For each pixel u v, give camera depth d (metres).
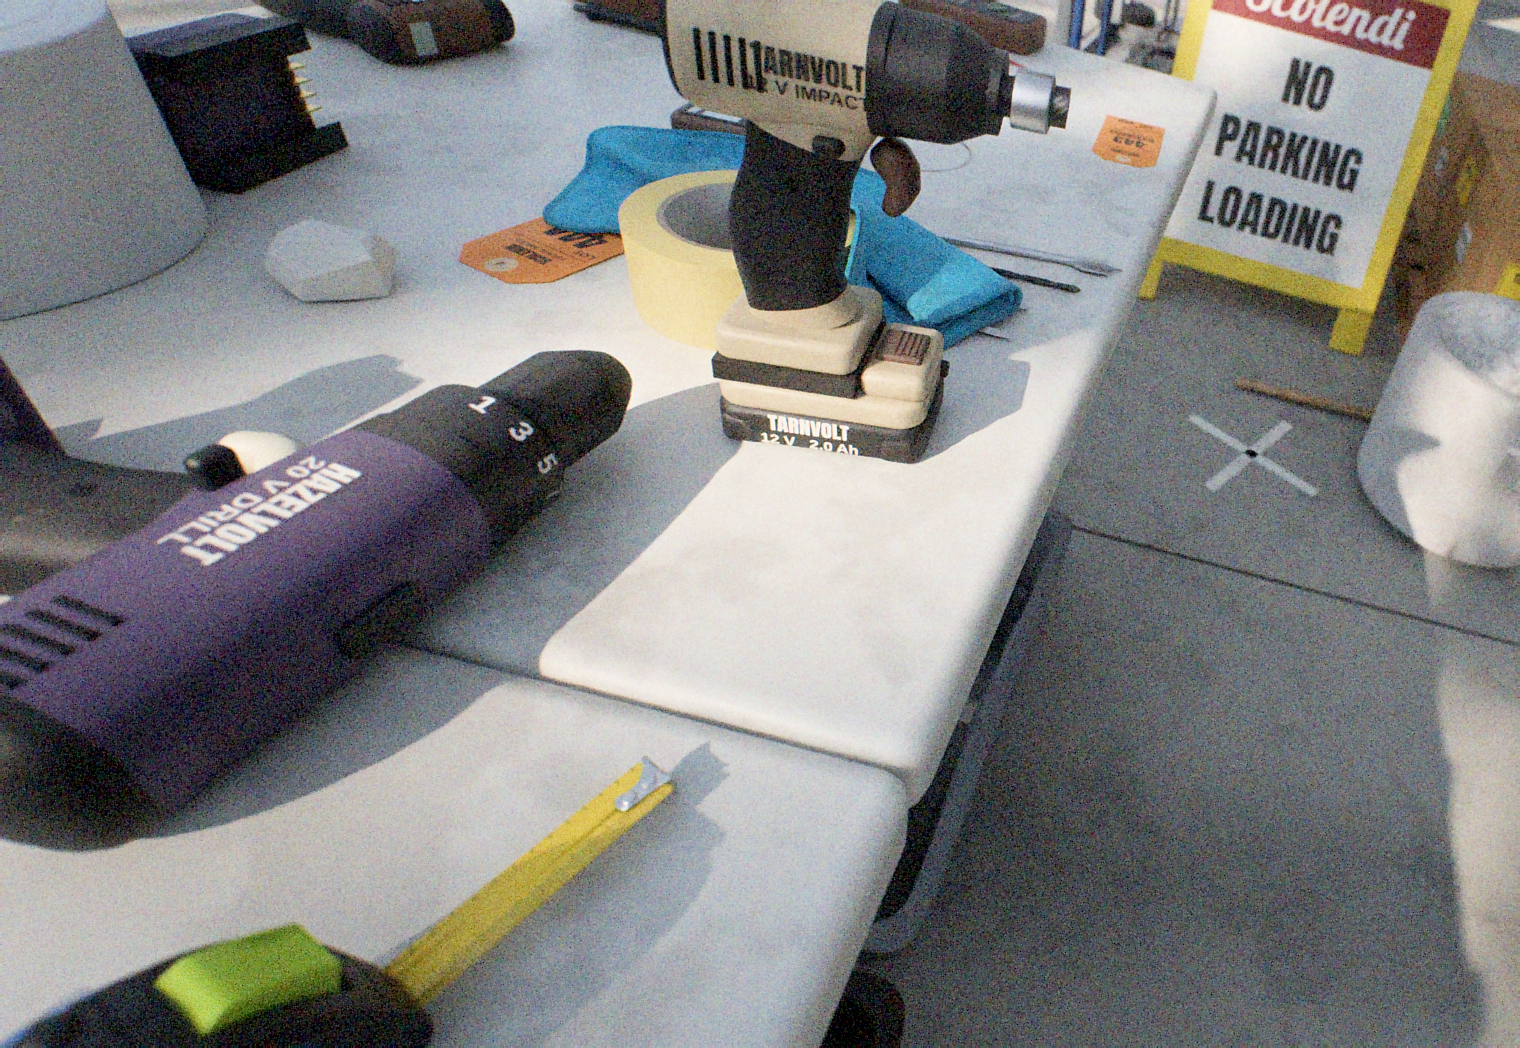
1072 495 1.496
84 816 0.211
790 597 0.343
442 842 0.251
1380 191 1.968
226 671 0.232
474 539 0.298
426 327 0.417
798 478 0.394
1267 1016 0.925
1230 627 1.341
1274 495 1.618
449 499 0.288
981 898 0.955
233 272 0.417
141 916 0.223
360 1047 0.191
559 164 0.563
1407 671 1.351
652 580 0.335
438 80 0.616
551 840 0.248
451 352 0.407
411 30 0.609
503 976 0.230
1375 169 1.953
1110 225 0.675
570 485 0.362
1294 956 0.980
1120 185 0.741
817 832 0.276
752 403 0.391
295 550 0.252
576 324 0.443
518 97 0.623
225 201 0.457
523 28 0.721
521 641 0.305
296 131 0.503
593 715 0.289
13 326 0.362
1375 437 1.606
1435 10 1.839
